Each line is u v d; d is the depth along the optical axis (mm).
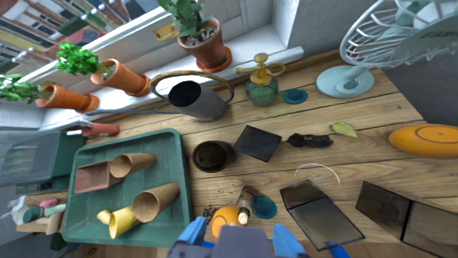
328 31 242
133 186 360
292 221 238
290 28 226
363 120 247
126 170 320
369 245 737
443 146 159
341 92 244
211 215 277
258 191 268
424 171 205
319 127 266
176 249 74
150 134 340
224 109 326
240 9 259
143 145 388
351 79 240
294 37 243
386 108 241
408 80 369
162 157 357
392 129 231
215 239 201
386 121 236
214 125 340
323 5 190
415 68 334
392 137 206
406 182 208
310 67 305
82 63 259
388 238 198
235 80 326
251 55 294
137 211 256
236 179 287
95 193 396
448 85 323
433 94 361
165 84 353
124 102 386
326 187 237
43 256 1195
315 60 286
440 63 296
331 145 252
